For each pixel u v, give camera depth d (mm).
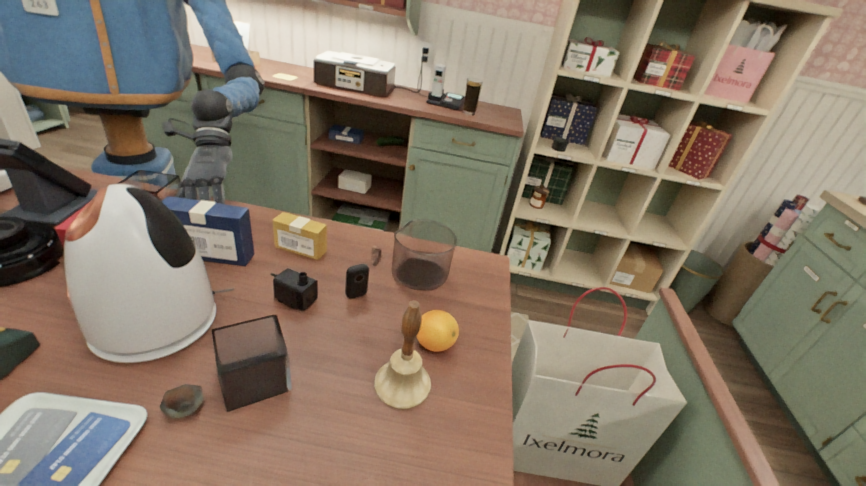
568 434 745
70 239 474
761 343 1965
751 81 1692
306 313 674
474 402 585
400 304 728
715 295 2356
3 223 650
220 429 496
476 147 1872
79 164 2626
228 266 737
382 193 2219
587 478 824
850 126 1962
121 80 1055
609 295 2298
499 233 2412
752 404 1865
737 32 1630
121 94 1066
